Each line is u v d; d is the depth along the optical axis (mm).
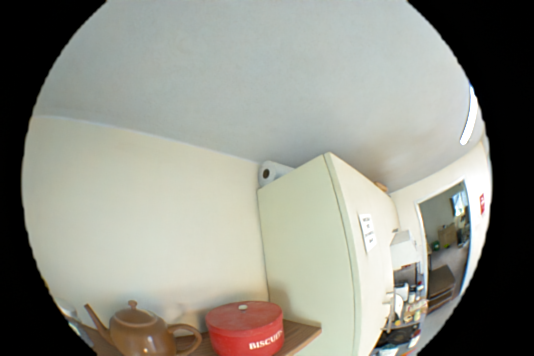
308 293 354
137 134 398
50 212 146
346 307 263
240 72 300
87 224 232
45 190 141
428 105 339
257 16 183
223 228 477
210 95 347
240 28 204
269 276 480
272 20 192
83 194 245
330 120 471
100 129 315
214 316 268
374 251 387
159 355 109
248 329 211
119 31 121
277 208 509
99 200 274
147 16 125
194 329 197
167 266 332
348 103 399
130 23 120
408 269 1131
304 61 280
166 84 289
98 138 306
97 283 192
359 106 408
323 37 220
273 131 507
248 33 216
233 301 394
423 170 1121
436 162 946
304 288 368
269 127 486
